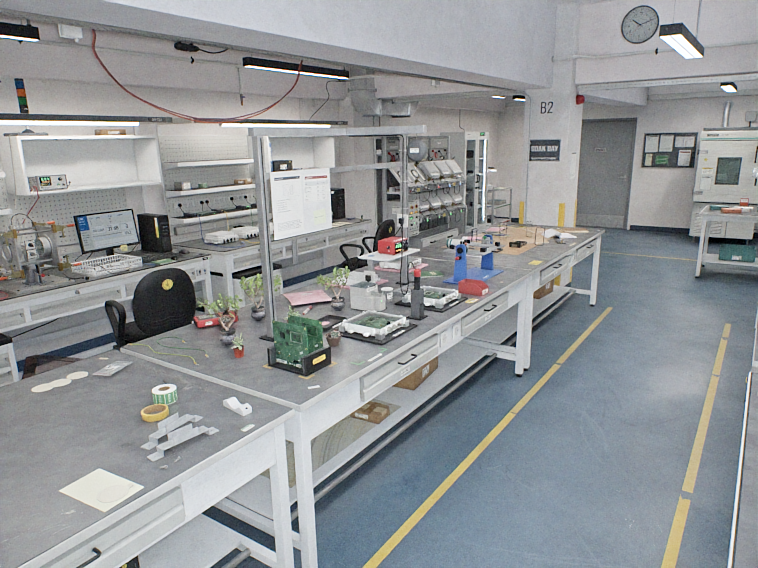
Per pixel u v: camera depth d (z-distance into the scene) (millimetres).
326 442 3146
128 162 5189
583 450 3364
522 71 5268
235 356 2628
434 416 3812
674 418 3719
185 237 5790
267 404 2156
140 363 2585
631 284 7056
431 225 9599
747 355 4741
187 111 5685
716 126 9903
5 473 1736
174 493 1728
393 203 8264
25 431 1989
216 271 5358
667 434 3523
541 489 3001
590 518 2766
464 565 2479
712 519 2741
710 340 5101
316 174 2986
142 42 5038
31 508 1565
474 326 3478
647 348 4942
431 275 4078
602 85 5860
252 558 2547
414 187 8356
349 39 3139
